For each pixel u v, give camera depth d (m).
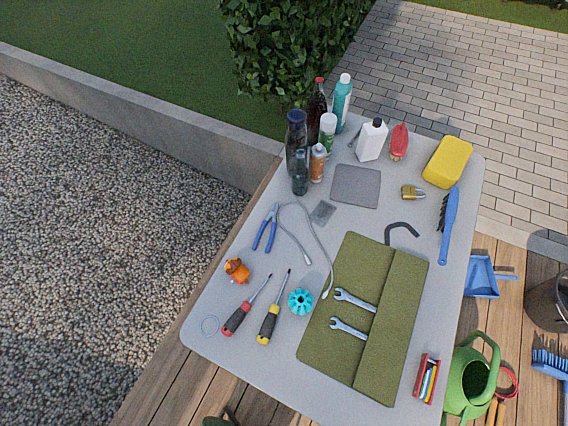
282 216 0.913
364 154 0.972
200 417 1.224
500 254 1.568
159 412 1.234
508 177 1.818
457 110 2.117
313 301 0.741
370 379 0.675
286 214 0.916
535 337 1.365
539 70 2.330
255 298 0.789
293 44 1.499
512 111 2.106
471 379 1.219
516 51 2.458
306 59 1.595
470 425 1.203
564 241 1.602
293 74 1.729
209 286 0.806
